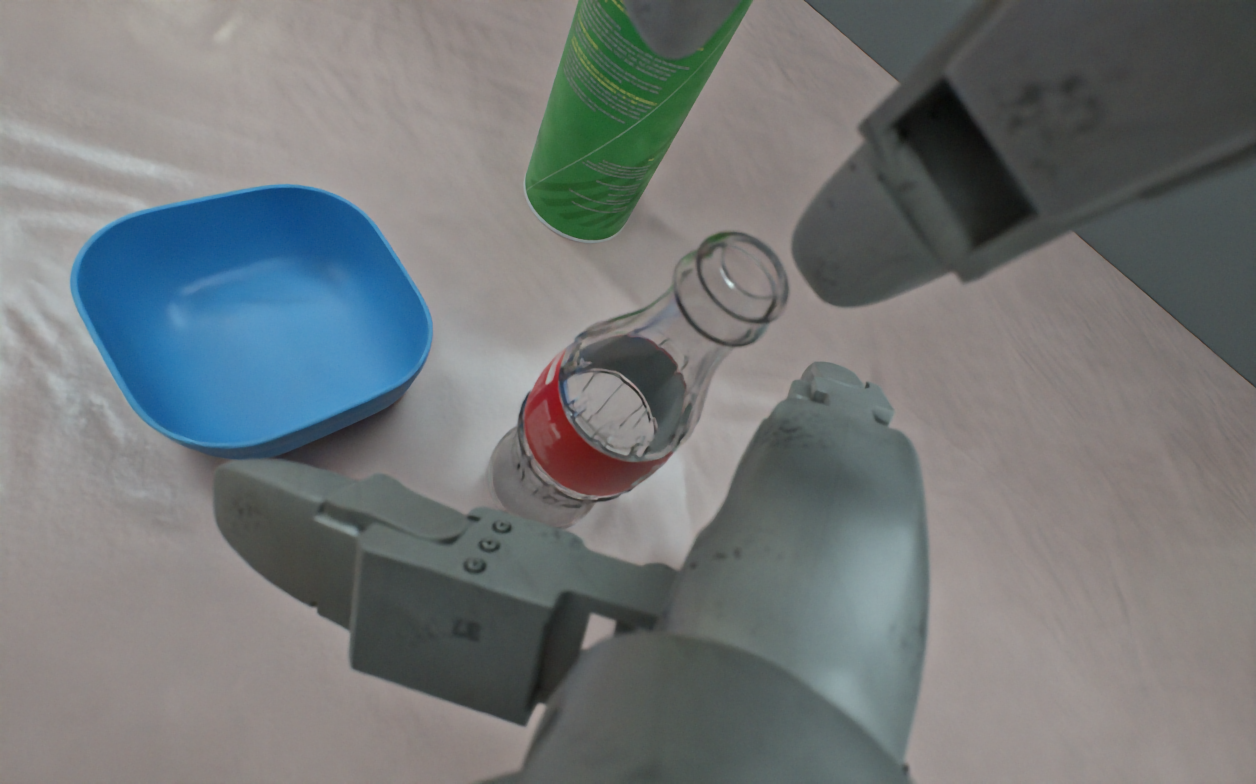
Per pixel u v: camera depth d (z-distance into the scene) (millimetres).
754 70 476
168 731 180
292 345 236
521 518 114
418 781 200
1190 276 583
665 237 356
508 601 89
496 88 348
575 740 52
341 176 282
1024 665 334
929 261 76
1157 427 509
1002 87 51
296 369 233
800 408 122
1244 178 507
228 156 263
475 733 212
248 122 274
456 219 299
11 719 168
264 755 187
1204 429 544
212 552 202
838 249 87
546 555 101
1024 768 305
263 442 182
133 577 191
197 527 203
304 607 207
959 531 357
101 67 256
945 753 289
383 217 282
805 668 70
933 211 73
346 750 195
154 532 198
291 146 278
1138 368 540
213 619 195
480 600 90
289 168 273
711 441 308
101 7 267
